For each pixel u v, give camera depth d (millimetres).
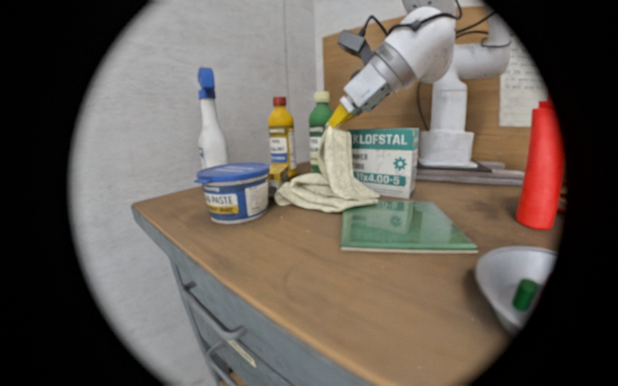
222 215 307
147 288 498
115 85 392
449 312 147
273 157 558
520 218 269
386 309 156
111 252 427
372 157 407
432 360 113
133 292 470
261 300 169
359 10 740
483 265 156
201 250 243
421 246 224
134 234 466
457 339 124
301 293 176
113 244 430
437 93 493
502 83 534
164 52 460
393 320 146
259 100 706
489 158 603
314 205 353
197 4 491
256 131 715
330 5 799
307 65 865
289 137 545
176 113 510
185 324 588
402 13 660
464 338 124
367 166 417
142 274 487
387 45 288
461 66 444
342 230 267
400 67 287
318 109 484
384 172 402
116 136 413
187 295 305
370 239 241
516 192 398
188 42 499
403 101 717
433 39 260
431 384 99
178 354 571
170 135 507
